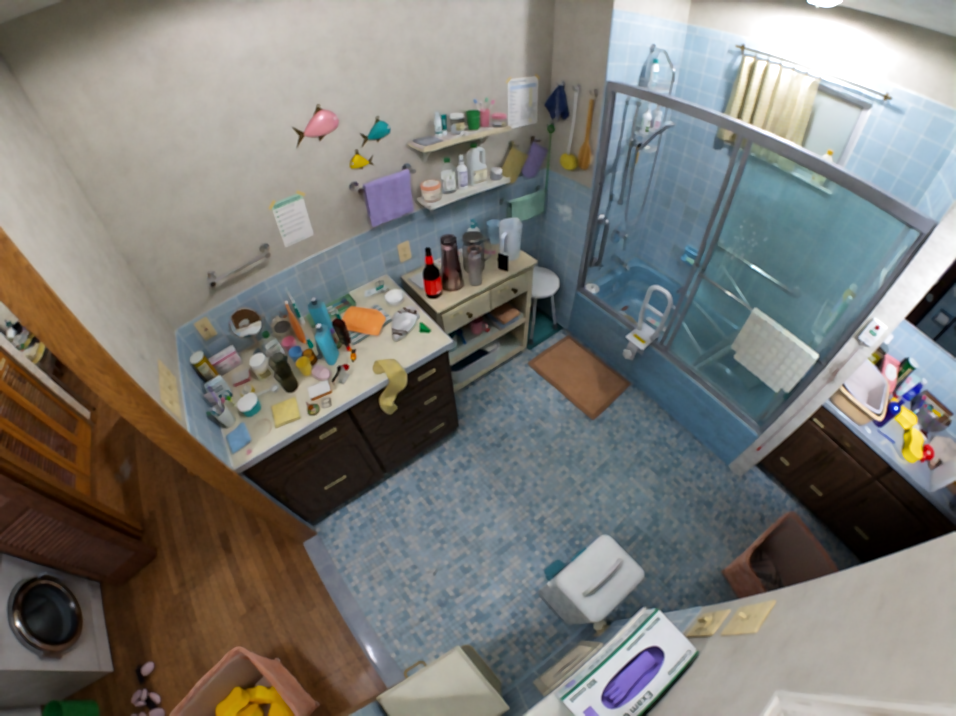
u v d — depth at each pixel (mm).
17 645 809
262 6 831
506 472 2140
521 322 2419
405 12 1121
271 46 943
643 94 1400
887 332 980
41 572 1145
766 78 1310
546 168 2166
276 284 1575
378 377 1525
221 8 761
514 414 2392
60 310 557
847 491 1459
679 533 1825
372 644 1516
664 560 1738
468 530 1923
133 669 1246
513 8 1336
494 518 1964
